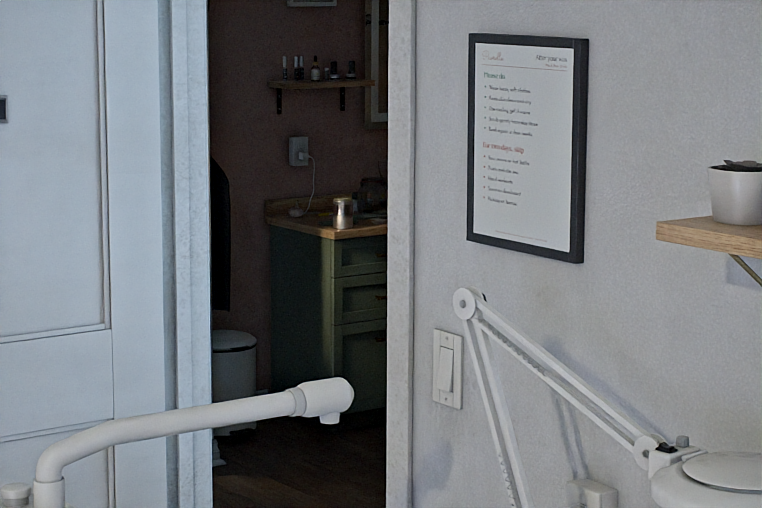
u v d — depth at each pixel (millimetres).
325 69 6559
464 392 2545
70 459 2049
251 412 2192
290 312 6521
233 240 6530
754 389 2056
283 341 6585
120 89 3203
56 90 3136
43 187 3148
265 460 6052
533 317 2393
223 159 6452
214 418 2160
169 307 3388
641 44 2161
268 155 6567
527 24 2343
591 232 2274
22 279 3149
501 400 2120
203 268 3421
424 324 2614
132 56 3209
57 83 3135
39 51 3104
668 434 2188
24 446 3200
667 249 2157
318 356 6383
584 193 2274
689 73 2096
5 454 3179
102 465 3307
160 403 3355
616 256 2238
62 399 3223
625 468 2263
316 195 6725
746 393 2068
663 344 2180
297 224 6398
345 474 5889
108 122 3198
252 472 5907
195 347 3437
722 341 2093
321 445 6248
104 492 3318
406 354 2639
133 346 3299
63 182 3171
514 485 2125
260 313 6650
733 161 2049
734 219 1902
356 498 5621
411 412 2658
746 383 2066
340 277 6278
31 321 3172
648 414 2216
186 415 2140
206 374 3461
